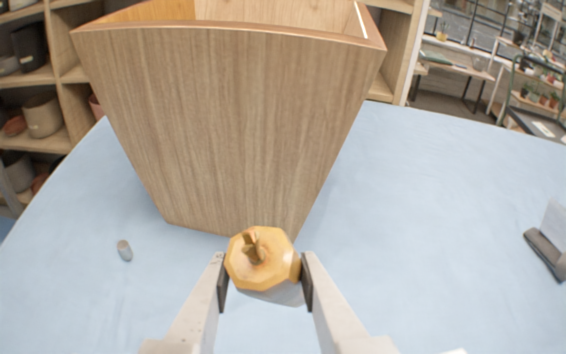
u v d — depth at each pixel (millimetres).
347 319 97
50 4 736
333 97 258
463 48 2987
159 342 77
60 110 1224
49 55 1144
